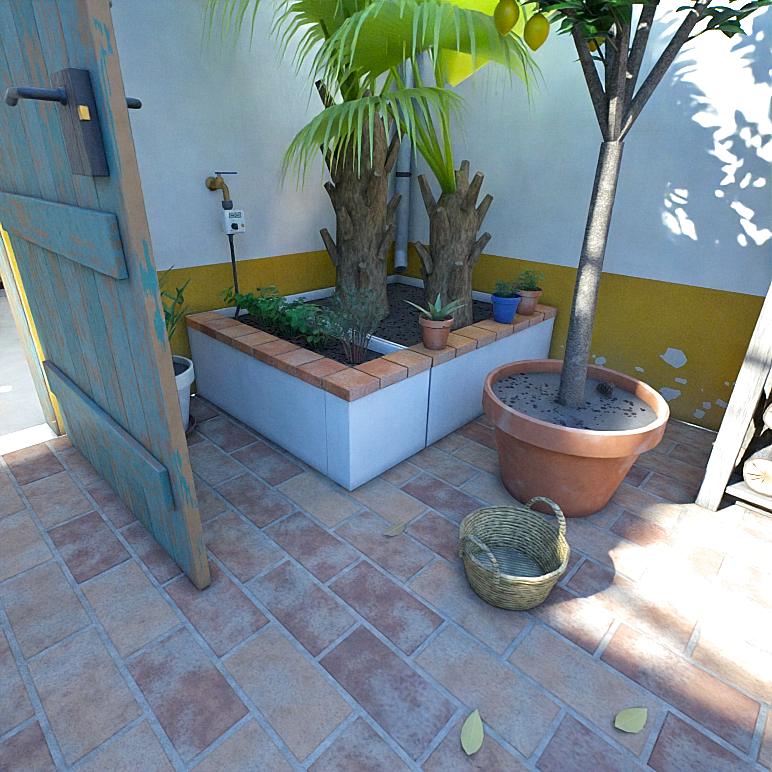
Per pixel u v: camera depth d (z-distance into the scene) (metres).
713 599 1.176
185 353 2.059
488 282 2.459
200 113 1.816
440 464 1.683
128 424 1.161
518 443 1.368
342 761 0.839
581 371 1.383
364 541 1.330
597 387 1.528
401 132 1.904
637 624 1.106
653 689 0.968
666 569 1.261
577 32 1.073
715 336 1.843
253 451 1.732
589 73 1.104
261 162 2.049
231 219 1.867
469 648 1.041
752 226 1.673
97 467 1.555
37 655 1.008
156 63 1.665
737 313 1.774
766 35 1.514
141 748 0.851
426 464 1.681
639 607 1.149
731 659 1.031
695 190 1.754
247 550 1.291
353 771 0.826
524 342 2.110
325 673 0.986
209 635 1.056
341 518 1.415
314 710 0.916
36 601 1.127
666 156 1.785
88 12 0.687
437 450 1.769
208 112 1.835
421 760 0.845
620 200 1.933
